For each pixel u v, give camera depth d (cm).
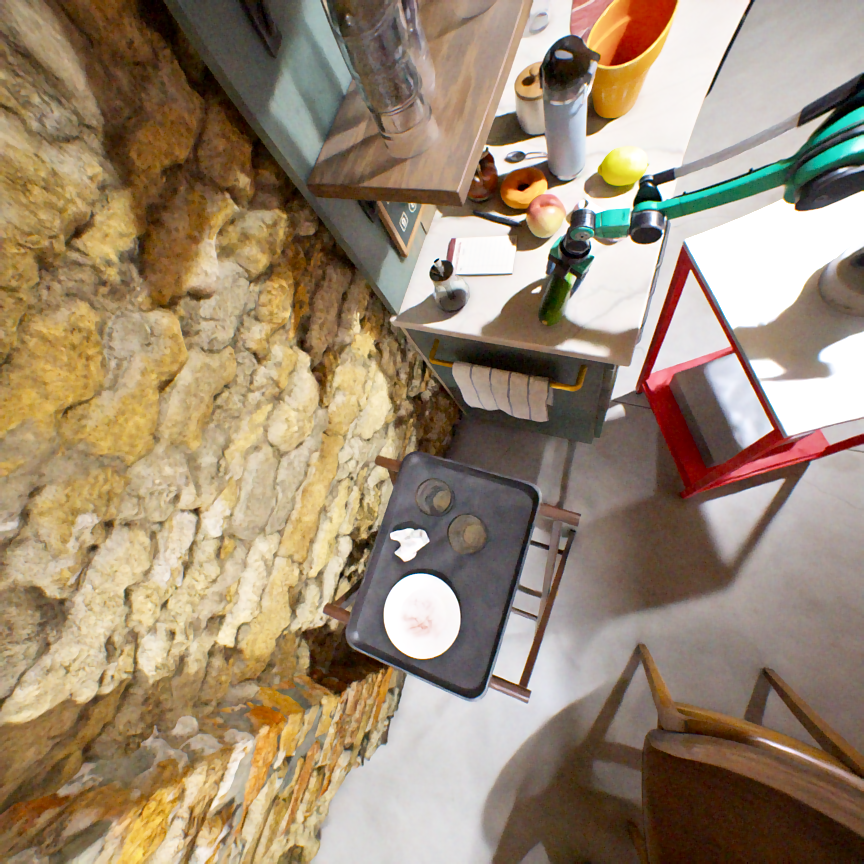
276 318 80.1
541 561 171.2
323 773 124.6
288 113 63.4
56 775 67.1
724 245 89.6
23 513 53.3
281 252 80.1
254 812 96.2
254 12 55.3
